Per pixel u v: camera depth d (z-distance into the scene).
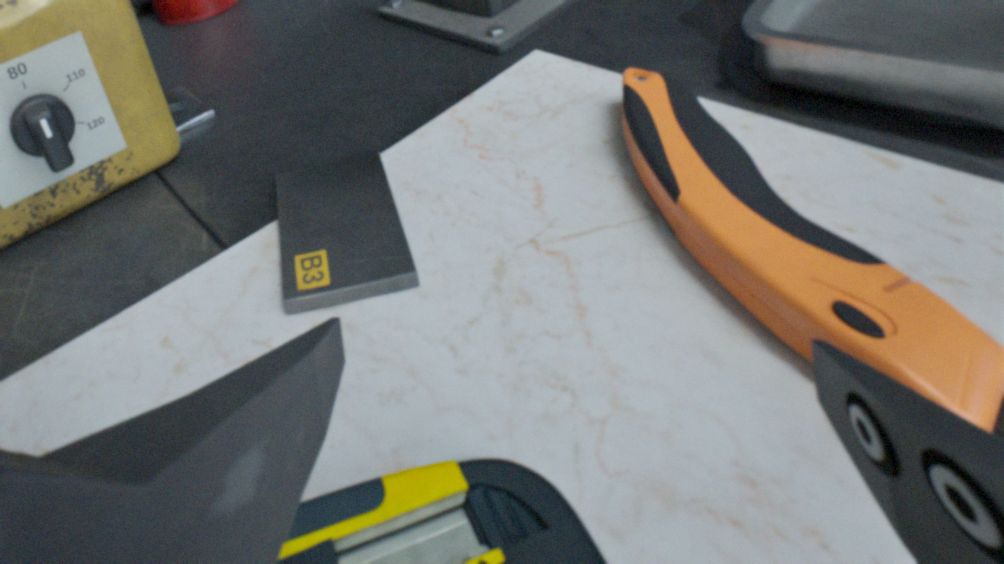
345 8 0.487
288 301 0.218
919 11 0.281
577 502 0.142
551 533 0.125
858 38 0.274
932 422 0.067
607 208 0.229
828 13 0.298
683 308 0.181
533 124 0.291
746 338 0.167
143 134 0.322
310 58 0.422
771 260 0.167
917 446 0.067
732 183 0.197
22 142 0.277
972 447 0.064
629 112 0.249
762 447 0.143
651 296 0.189
